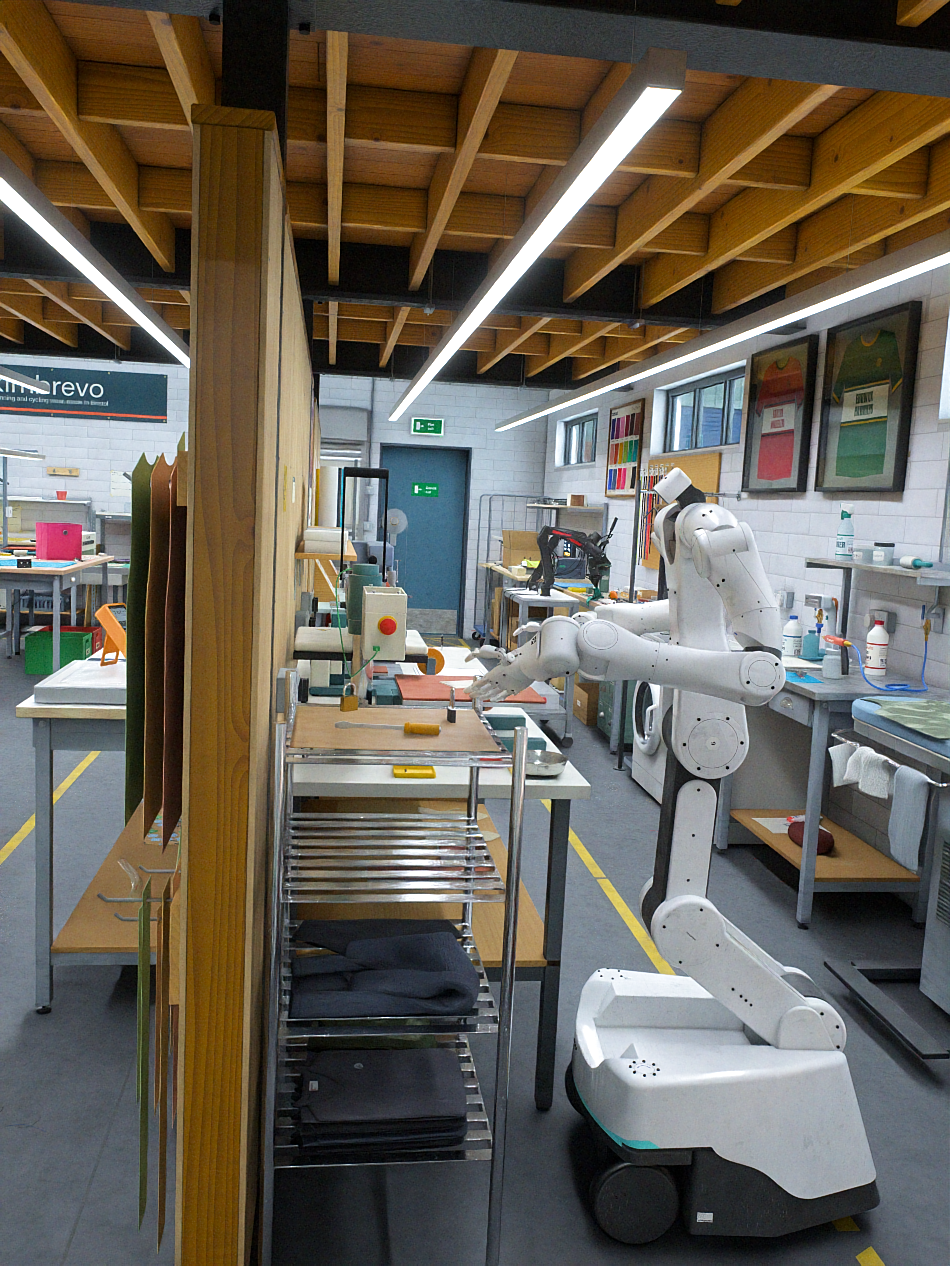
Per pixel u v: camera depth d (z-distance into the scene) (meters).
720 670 1.987
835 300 3.634
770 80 2.798
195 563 1.770
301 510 4.211
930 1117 2.800
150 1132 2.568
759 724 4.936
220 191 1.703
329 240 4.232
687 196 3.436
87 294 6.128
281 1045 2.410
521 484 11.995
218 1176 1.908
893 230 3.690
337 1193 2.378
